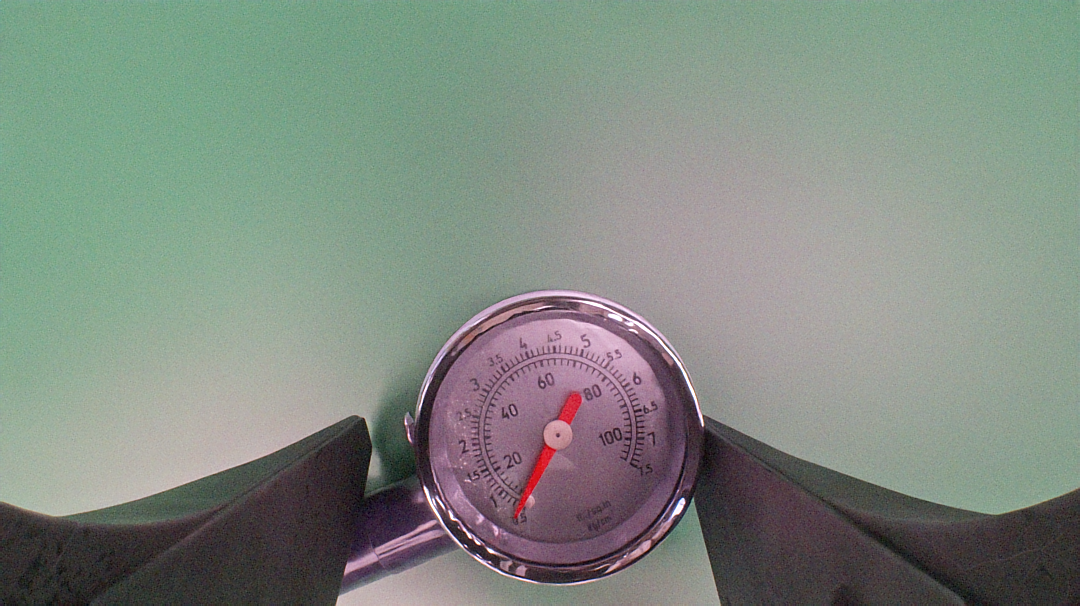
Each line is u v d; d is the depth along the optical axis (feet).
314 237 0.519
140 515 0.257
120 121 0.519
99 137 0.519
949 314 0.518
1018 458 0.520
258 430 0.522
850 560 0.265
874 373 0.519
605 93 0.516
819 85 0.516
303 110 0.518
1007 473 0.520
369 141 0.518
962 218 0.517
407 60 0.517
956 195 0.517
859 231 0.517
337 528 0.426
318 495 0.389
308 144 0.518
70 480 0.523
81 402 0.522
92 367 0.522
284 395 0.522
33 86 0.518
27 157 0.519
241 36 0.517
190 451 0.523
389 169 0.518
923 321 0.518
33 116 0.519
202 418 0.522
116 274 0.521
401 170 0.518
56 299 0.521
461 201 0.518
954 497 0.520
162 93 0.518
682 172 0.517
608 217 0.518
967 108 0.515
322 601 0.403
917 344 0.519
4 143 0.519
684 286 0.519
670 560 0.522
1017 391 0.519
